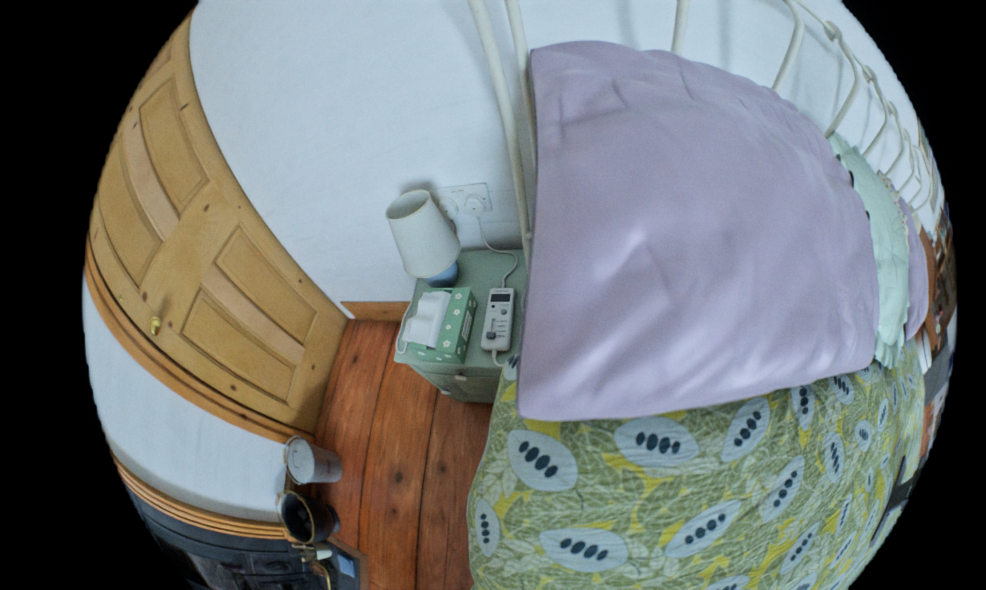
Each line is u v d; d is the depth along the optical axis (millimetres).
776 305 123
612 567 142
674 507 163
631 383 160
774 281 123
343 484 783
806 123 136
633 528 163
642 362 152
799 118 134
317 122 426
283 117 381
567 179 178
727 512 138
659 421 221
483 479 267
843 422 115
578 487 203
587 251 166
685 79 167
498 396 342
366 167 561
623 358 160
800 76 163
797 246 116
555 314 188
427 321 566
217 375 448
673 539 142
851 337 100
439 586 530
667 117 142
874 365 118
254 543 267
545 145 207
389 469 833
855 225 99
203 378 378
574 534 174
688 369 145
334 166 546
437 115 460
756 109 141
